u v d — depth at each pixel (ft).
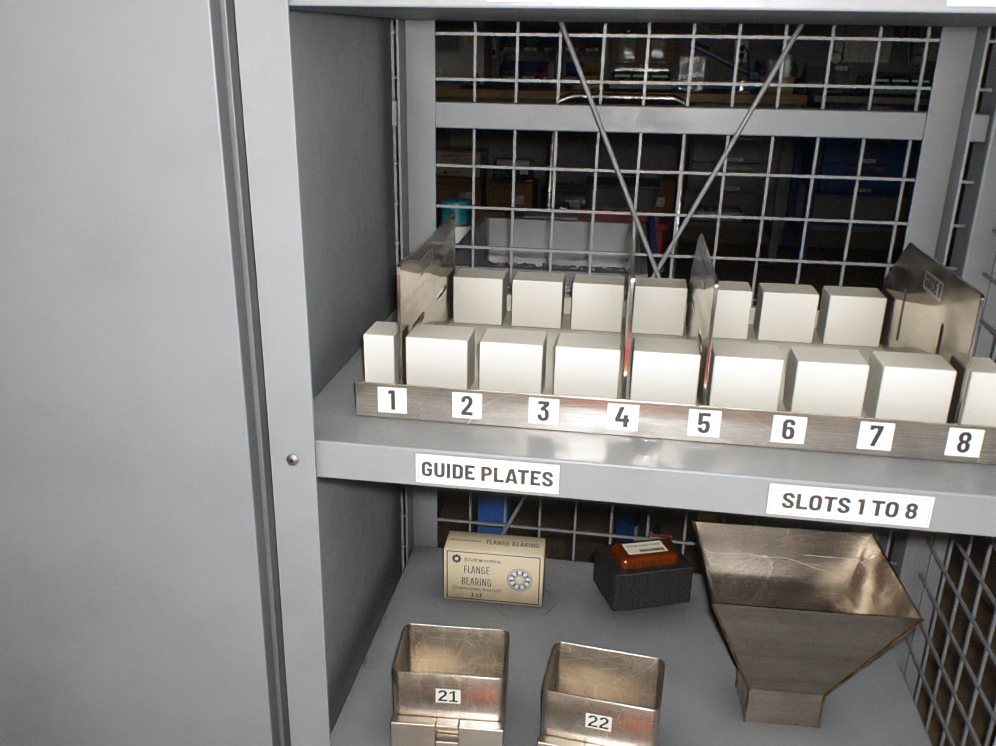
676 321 3.021
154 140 2.081
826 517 2.155
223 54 2.038
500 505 4.694
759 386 2.346
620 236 5.694
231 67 2.068
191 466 2.376
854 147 15.504
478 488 2.280
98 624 2.613
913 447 2.248
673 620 3.611
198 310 2.215
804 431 2.276
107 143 2.102
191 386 2.292
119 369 2.308
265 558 2.502
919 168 3.232
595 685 3.067
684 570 3.591
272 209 2.094
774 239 16.218
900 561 3.955
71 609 2.610
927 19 2.236
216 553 2.461
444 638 3.132
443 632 3.123
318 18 2.602
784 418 2.272
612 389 2.412
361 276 3.197
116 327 2.267
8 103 2.106
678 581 3.604
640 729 2.778
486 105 3.557
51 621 2.638
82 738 2.783
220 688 2.625
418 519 4.066
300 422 2.280
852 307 2.916
